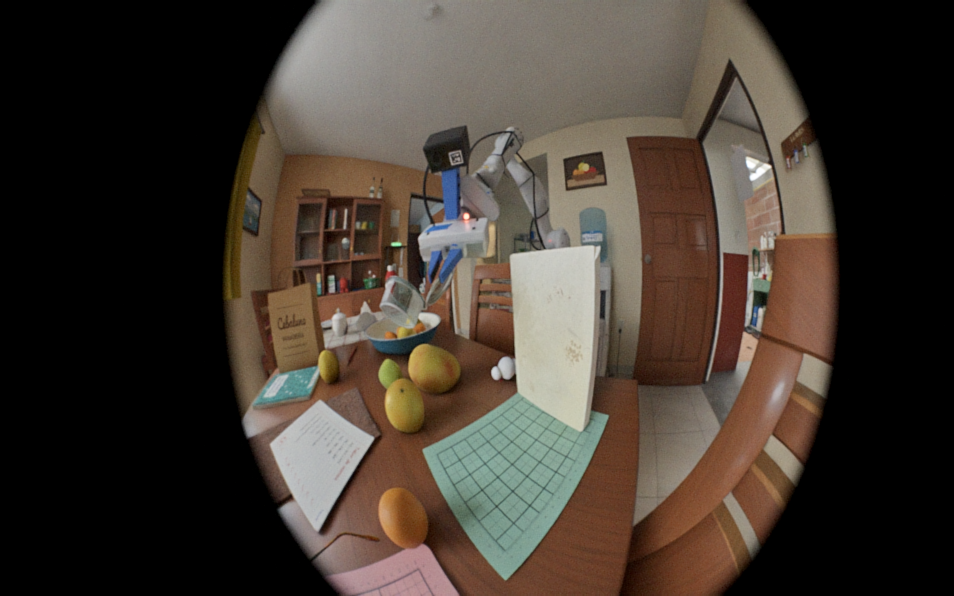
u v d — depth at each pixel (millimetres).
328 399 96
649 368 1193
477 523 73
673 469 392
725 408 430
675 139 828
